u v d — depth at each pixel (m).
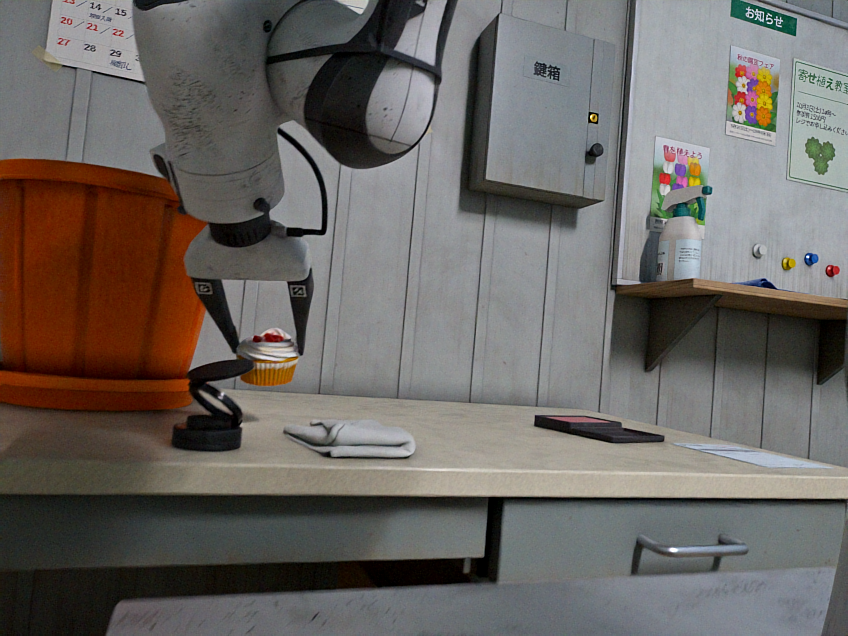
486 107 1.170
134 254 0.692
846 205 1.524
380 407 0.975
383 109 0.420
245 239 0.538
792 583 0.312
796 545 0.664
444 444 0.659
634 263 1.328
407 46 0.415
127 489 0.453
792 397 1.481
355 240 1.157
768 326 1.459
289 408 0.860
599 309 1.319
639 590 0.284
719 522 0.633
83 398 0.675
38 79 1.000
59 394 0.668
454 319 1.216
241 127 0.457
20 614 0.974
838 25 1.522
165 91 0.427
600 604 0.264
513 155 1.160
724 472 0.633
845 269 1.519
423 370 1.194
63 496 0.458
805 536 0.668
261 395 1.003
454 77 1.226
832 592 0.142
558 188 1.188
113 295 0.686
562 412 1.163
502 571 0.556
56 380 0.656
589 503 0.586
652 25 1.355
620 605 0.265
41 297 0.673
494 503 0.575
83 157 1.018
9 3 0.990
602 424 0.878
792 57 1.480
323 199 0.547
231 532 0.494
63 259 0.669
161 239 0.714
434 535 0.547
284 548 0.506
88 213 0.673
